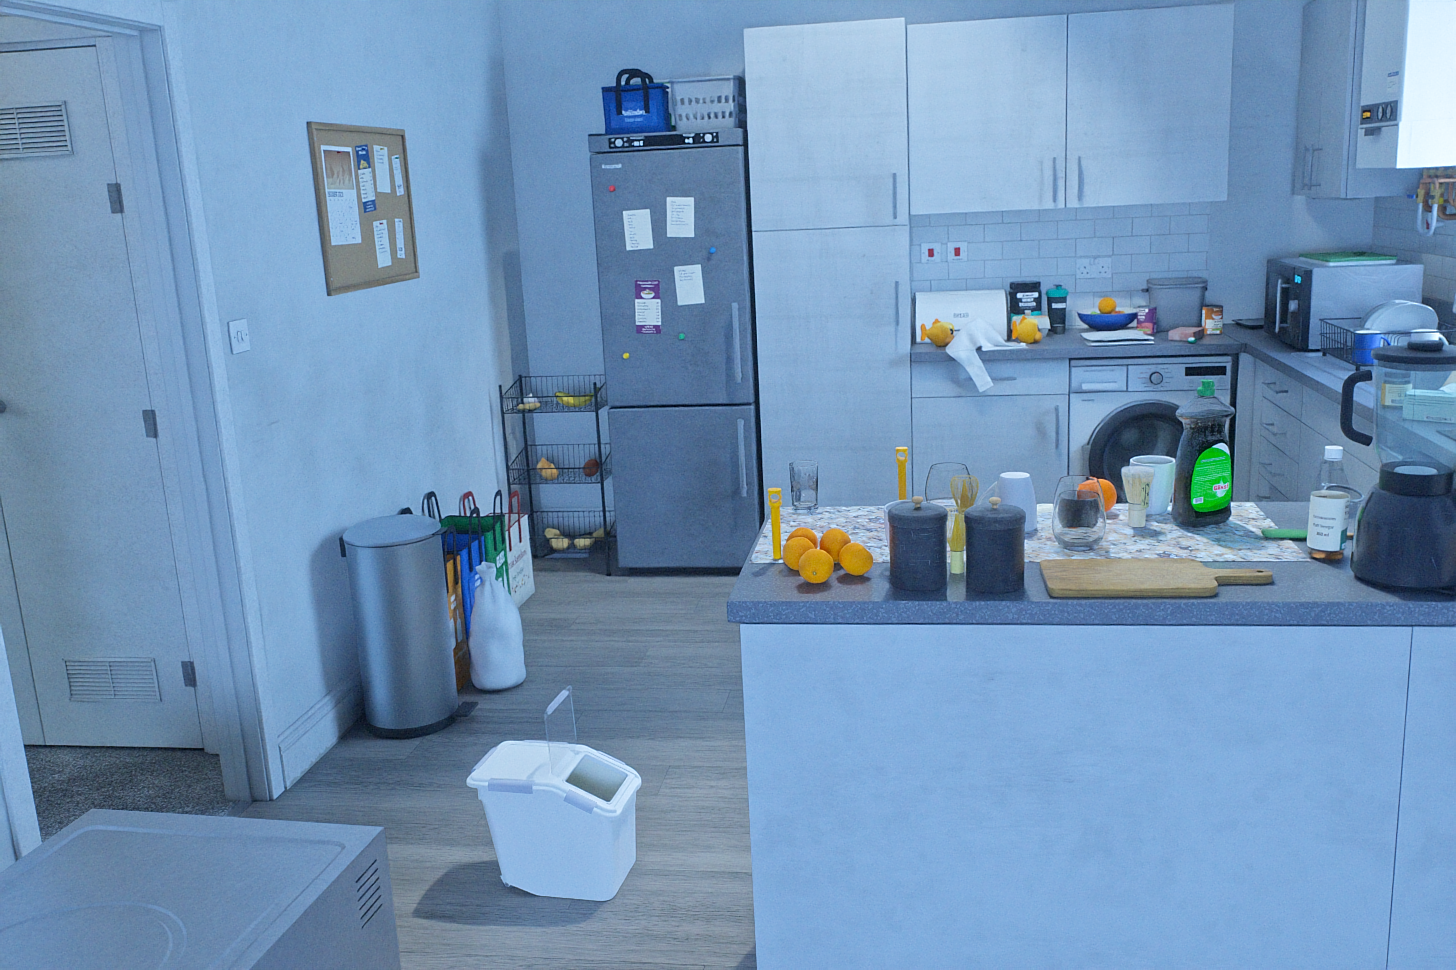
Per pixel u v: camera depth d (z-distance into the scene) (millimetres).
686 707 3971
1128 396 4924
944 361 4952
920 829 2144
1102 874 2114
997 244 5375
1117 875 2111
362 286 4068
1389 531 1975
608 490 5893
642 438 5163
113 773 3707
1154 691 2029
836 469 5115
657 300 5021
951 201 5051
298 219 3695
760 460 5278
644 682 4189
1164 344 4796
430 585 3800
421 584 3773
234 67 3364
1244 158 5164
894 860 2164
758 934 2236
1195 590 2006
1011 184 5003
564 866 2910
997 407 4963
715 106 4943
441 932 2822
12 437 3672
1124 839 2095
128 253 3487
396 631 3767
